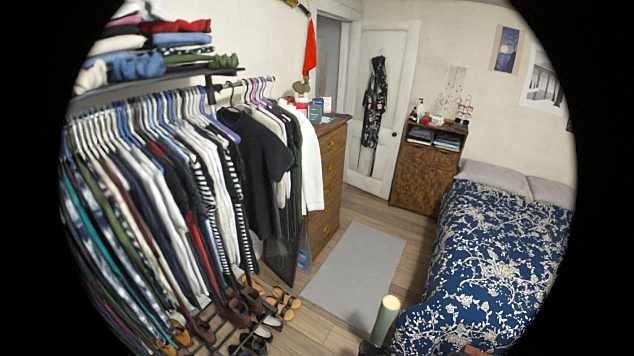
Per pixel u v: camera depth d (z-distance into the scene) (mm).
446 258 1319
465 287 1078
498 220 1579
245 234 1012
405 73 2139
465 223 1528
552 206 1681
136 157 611
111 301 564
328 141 1607
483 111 2214
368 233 2320
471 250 1305
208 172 727
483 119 2245
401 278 1855
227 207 840
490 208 1711
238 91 1346
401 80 2191
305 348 1370
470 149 2436
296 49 1687
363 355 1068
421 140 2240
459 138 2154
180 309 842
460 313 1009
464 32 2005
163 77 574
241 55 1284
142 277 611
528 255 1264
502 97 2065
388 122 2461
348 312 1589
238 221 955
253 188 1109
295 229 1424
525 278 1114
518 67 1872
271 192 1135
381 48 2203
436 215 2460
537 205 1719
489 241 1387
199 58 752
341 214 2590
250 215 1267
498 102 2103
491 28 1861
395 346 1194
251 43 1317
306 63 1775
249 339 1363
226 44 1176
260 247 2006
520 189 1890
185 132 765
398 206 2694
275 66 1552
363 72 2436
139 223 578
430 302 1124
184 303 815
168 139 708
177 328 1305
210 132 812
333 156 1758
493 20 1817
